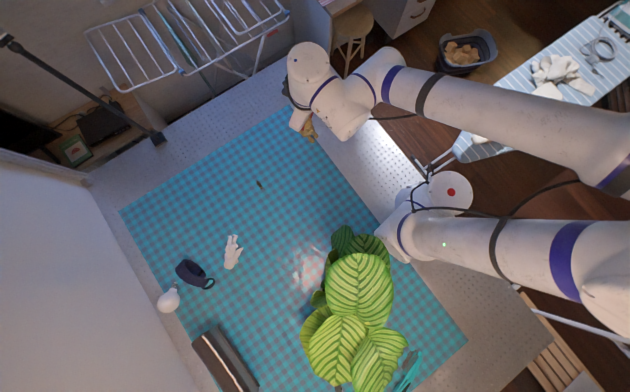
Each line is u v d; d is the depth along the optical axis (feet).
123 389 2.228
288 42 7.048
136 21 4.429
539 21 7.741
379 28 7.577
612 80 3.939
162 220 3.386
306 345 2.445
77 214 3.006
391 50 1.832
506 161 6.773
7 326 1.796
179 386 2.769
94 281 2.645
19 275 2.063
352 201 3.489
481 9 7.793
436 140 6.861
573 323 4.201
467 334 3.168
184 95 6.416
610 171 0.989
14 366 1.699
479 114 1.328
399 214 2.596
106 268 2.889
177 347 3.076
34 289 2.096
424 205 2.586
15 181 2.556
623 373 5.759
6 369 1.656
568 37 4.090
